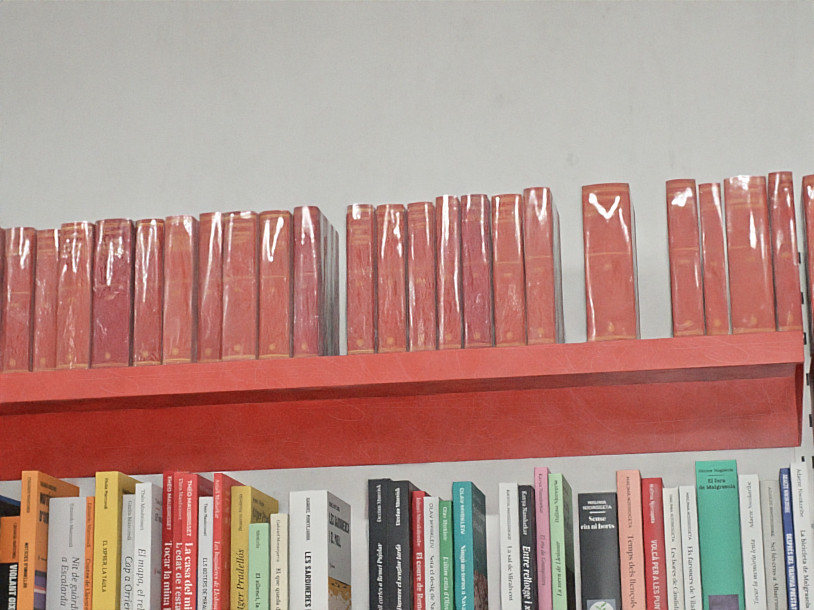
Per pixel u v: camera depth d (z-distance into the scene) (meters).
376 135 2.320
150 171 2.365
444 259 2.022
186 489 2.010
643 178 2.242
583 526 1.948
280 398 2.222
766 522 1.911
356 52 2.352
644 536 1.944
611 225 1.997
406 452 2.198
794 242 1.957
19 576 2.024
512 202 2.033
